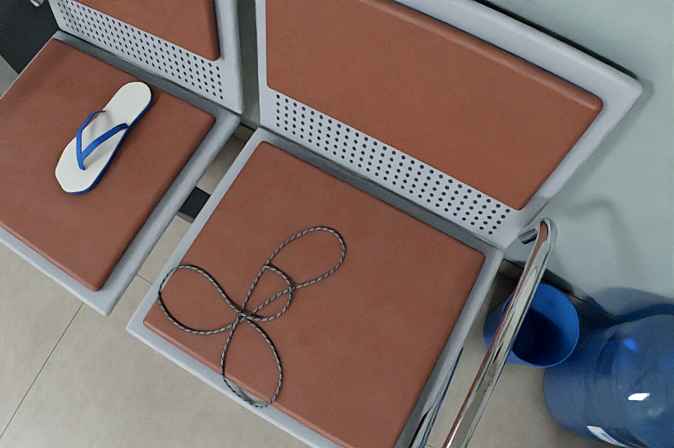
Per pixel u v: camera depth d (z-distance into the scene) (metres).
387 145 0.750
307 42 0.631
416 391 0.708
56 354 1.145
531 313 1.157
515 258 1.106
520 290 0.565
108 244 0.778
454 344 0.754
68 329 1.166
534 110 0.536
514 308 0.557
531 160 0.597
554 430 1.094
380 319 0.742
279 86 0.731
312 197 0.805
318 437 0.710
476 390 0.528
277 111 0.820
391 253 0.775
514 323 0.549
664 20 0.425
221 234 0.784
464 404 0.529
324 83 0.678
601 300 1.052
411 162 0.752
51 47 0.910
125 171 0.820
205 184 1.291
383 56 0.587
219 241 0.781
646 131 0.564
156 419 1.101
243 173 0.819
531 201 0.684
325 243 0.780
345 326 0.739
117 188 0.810
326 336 0.734
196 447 1.083
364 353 0.726
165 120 0.852
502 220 0.750
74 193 0.802
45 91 0.876
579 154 0.576
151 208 0.807
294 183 0.813
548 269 1.063
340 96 0.683
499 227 0.767
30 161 0.828
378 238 0.783
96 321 1.173
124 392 1.120
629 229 0.763
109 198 0.804
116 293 0.779
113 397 1.115
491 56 0.512
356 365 0.720
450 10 0.515
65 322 1.171
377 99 0.652
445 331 0.736
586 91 0.499
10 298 1.189
